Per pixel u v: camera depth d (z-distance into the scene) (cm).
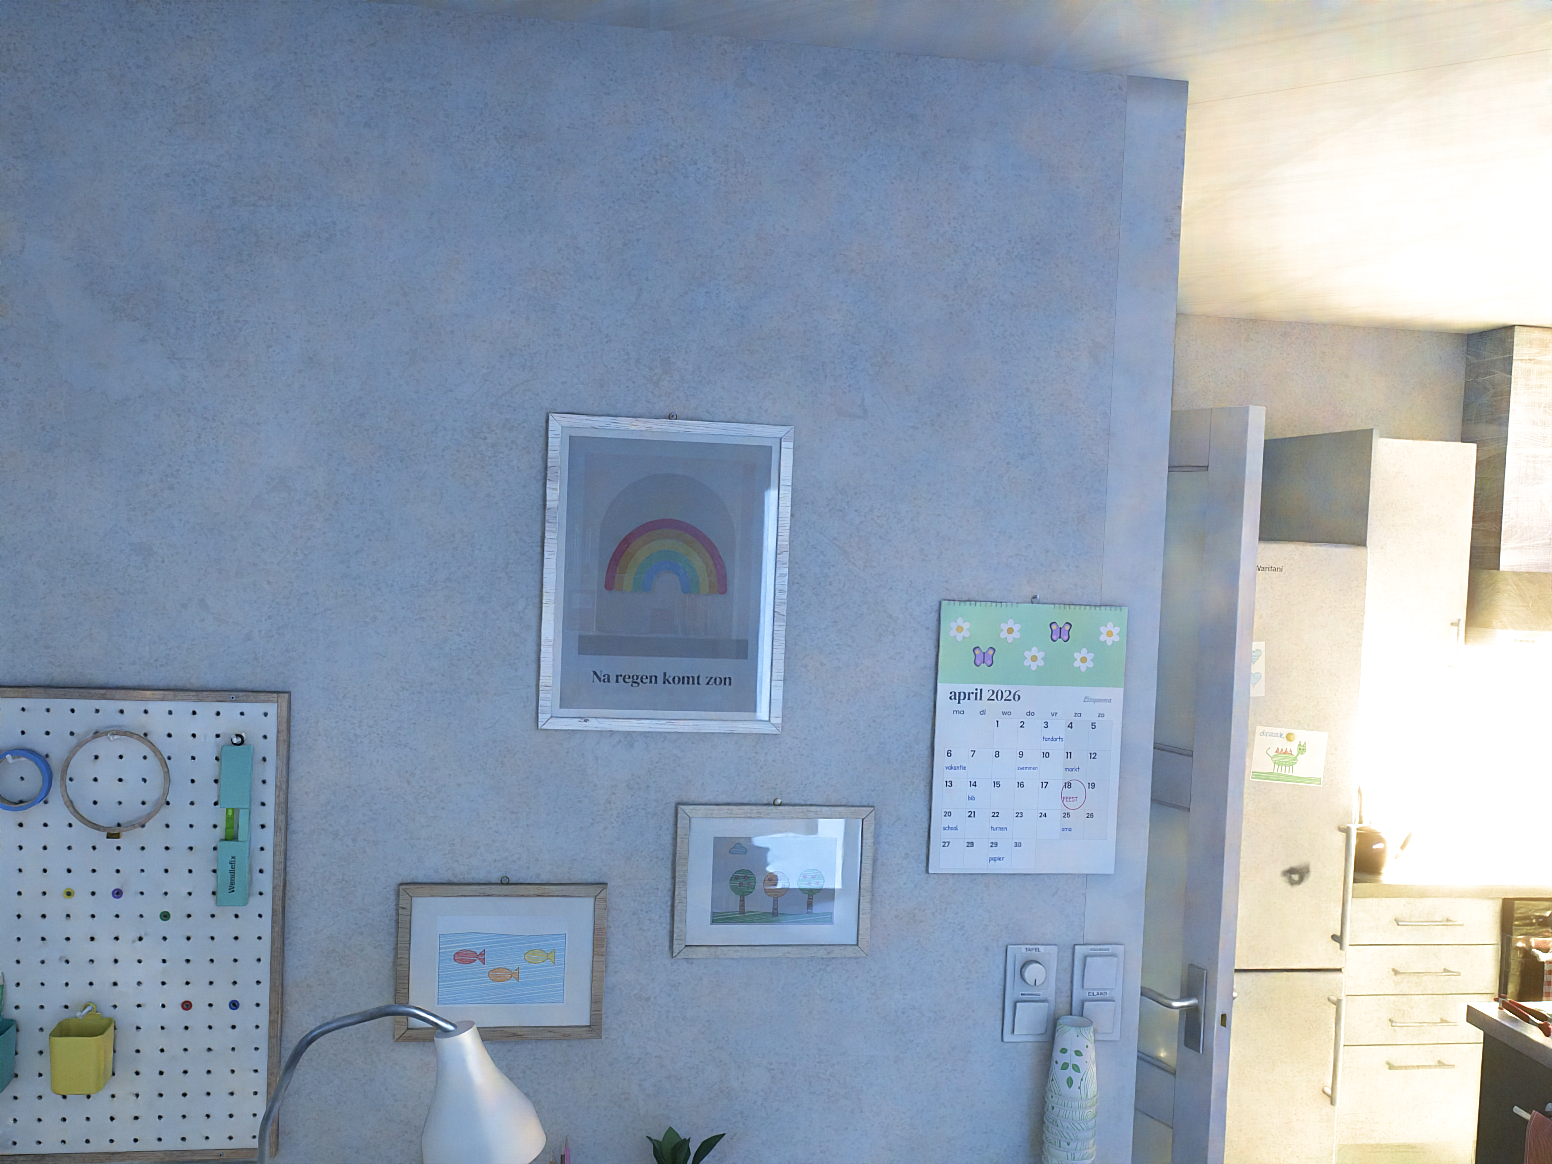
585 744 208.3
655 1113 212.5
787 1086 215.4
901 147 211.5
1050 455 217.3
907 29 200.7
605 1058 210.9
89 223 194.3
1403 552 418.8
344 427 200.9
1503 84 213.5
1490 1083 285.5
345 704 202.6
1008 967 219.3
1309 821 382.3
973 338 214.6
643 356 207.0
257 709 198.5
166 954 198.1
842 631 213.5
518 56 202.2
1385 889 392.3
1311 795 382.1
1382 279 370.7
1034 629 216.8
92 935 196.4
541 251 204.0
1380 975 397.7
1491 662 462.6
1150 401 219.4
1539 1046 269.1
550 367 204.9
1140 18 192.7
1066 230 216.1
